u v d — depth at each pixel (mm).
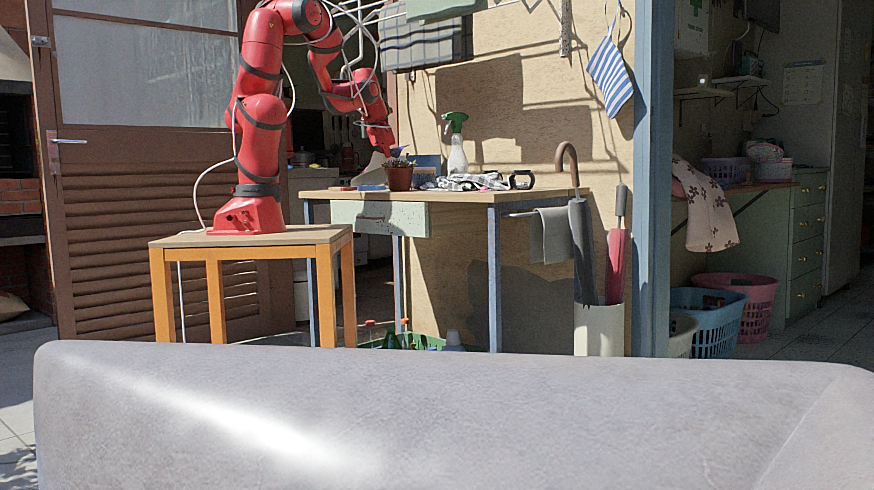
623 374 462
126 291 2907
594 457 411
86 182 2769
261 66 1784
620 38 1918
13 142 3900
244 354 529
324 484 434
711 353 2756
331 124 5792
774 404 429
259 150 1790
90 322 2813
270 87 1857
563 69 2062
